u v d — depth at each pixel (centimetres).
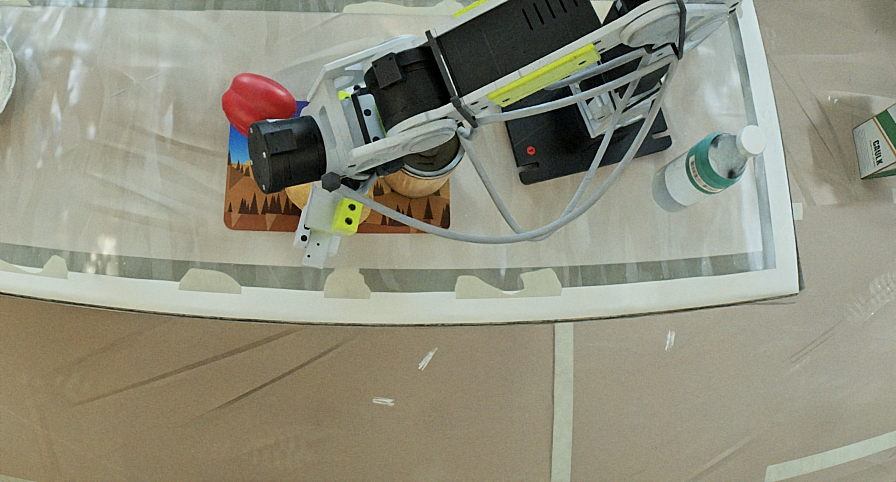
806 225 152.4
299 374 153.0
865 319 136.5
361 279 78.1
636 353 145.3
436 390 147.9
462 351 151.6
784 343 138.9
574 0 47.6
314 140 58.3
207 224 82.7
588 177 61.9
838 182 155.9
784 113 167.8
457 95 50.3
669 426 135.0
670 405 137.5
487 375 148.2
